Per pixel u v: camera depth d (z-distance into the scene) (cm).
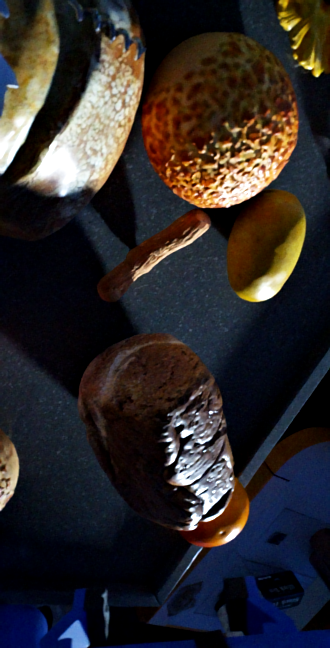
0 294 40.5
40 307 42.1
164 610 159.2
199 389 38.4
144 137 36.3
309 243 47.6
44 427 47.6
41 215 31.5
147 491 44.0
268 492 148.8
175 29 35.8
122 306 44.4
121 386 38.5
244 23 37.0
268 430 55.4
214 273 45.8
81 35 27.0
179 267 44.4
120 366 39.7
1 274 39.8
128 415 38.2
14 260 39.6
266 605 24.7
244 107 33.5
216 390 40.1
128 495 47.1
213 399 40.0
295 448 145.7
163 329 46.8
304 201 45.4
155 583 62.6
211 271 45.6
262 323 50.1
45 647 23.1
